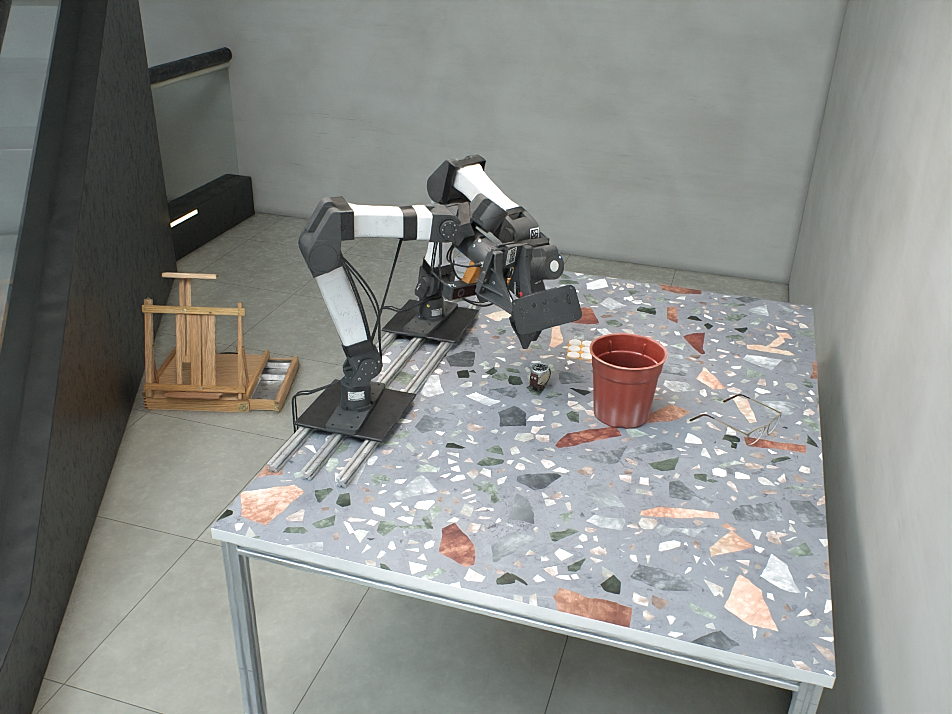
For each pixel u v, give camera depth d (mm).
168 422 3377
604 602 1427
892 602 1438
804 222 4408
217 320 4168
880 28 2778
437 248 2126
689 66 4417
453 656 2392
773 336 2306
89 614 2490
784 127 4412
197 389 3405
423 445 1812
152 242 4050
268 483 1683
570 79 4617
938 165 1640
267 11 4943
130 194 3645
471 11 4613
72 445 2649
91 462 2843
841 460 2152
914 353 1578
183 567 2670
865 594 1644
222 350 3905
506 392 2012
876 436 1786
